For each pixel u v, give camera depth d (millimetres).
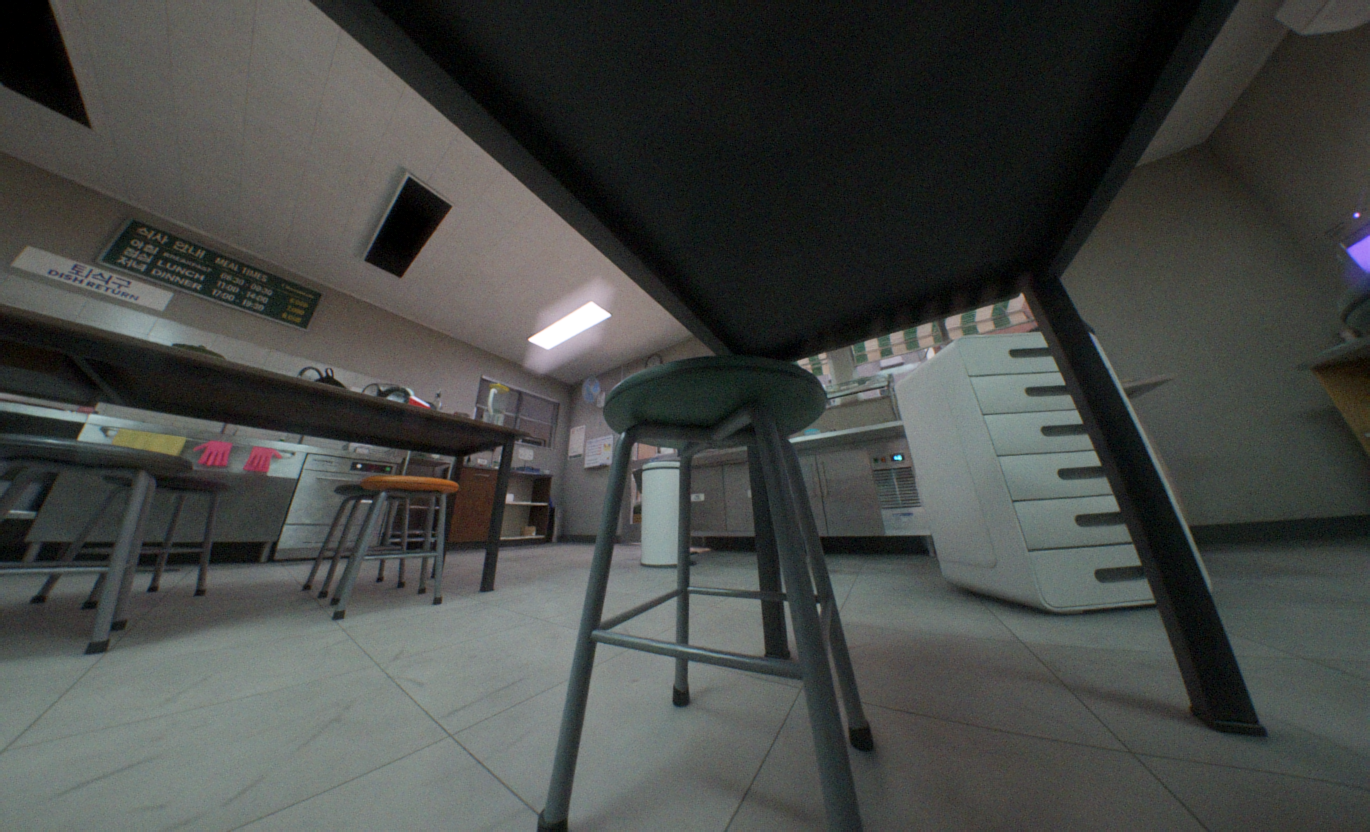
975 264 547
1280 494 1424
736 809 297
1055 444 889
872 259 536
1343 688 345
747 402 362
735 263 541
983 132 347
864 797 301
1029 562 795
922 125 343
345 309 3166
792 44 280
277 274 2758
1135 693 414
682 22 265
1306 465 1393
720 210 445
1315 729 292
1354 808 212
